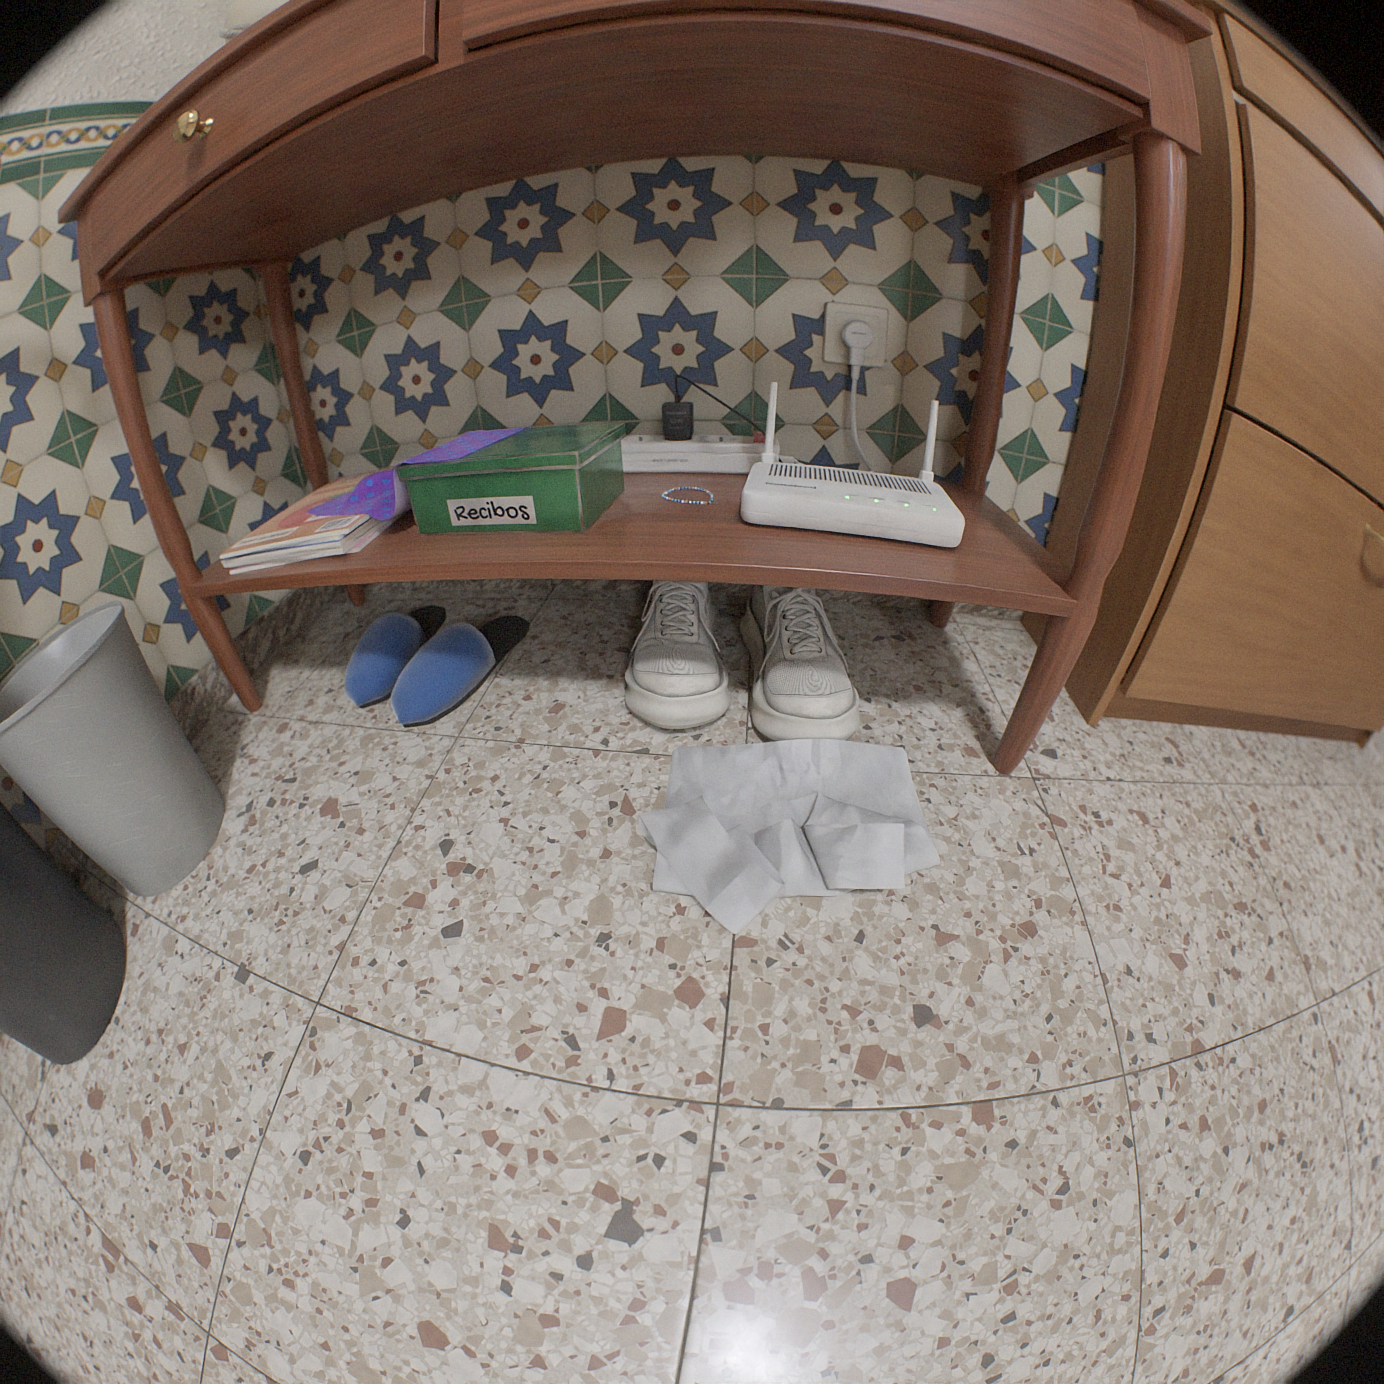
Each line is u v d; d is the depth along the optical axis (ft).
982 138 0.771
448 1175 0.809
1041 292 1.443
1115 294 1.224
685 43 0.533
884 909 1.318
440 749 1.853
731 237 1.581
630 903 1.374
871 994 1.138
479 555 1.441
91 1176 0.464
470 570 1.425
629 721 1.946
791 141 1.103
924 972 1.165
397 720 1.989
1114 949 1.108
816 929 1.290
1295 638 1.251
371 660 2.051
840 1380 0.434
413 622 2.281
